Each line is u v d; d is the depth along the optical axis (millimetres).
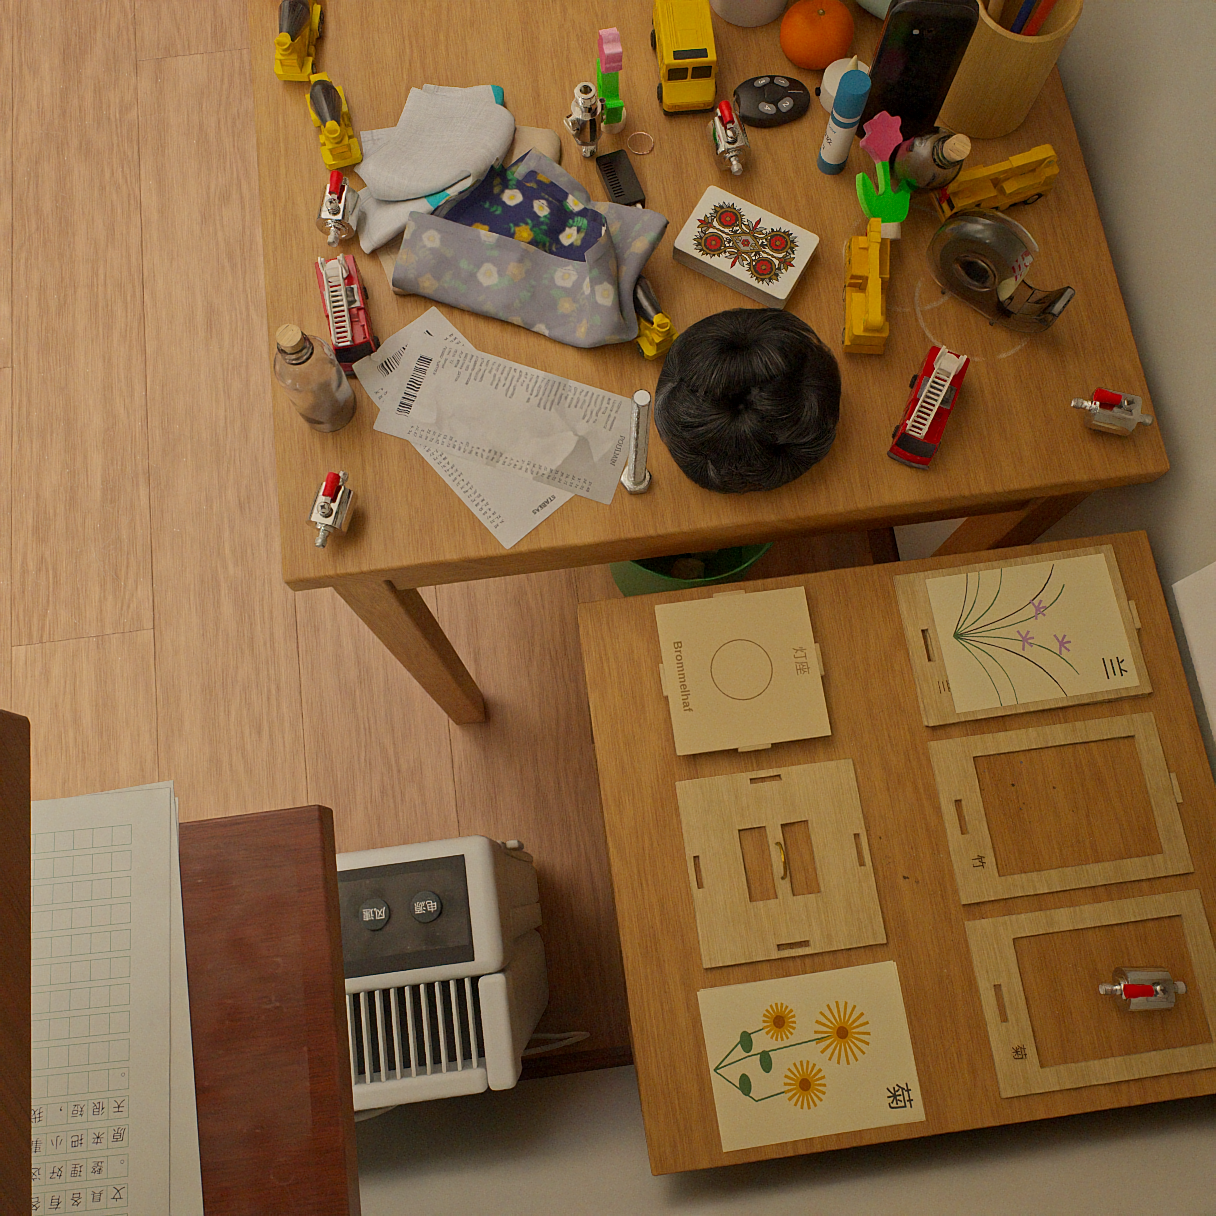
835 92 785
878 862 717
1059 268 771
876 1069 685
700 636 741
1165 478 779
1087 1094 682
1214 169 680
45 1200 421
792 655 738
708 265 756
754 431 680
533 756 1433
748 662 737
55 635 1474
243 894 451
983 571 760
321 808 461
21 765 222
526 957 1056
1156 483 792
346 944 837
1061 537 953
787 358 682
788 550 1504
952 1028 692
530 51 816
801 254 755
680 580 1212
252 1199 422
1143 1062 684
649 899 711
